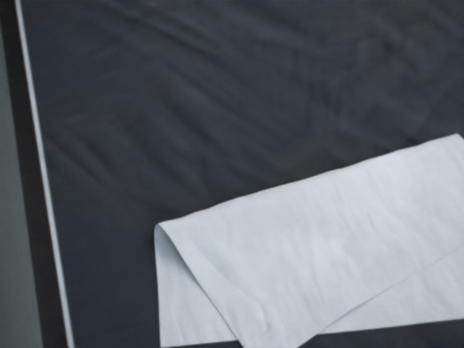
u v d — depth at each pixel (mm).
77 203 908
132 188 915
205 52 998
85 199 910
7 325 1403
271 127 948
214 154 933
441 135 939
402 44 999
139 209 903
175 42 1006
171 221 875
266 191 889
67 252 881
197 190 913
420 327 836
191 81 979
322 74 981
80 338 838
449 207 895
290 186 889
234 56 995
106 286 863
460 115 951
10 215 1675
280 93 969
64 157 935
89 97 972
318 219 880
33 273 1839
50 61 997
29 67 993
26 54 1002
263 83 976
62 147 941
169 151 936
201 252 868
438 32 1006
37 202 1920
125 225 895
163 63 992
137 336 837
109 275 868
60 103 969
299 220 879
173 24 1019
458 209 894
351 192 890
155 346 832
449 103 959
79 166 929
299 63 988
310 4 1029
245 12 1025
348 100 963
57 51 1003
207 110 960
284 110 958
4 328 1372
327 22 1016
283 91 971
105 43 1007
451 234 880
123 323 844
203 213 880
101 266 873
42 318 1791
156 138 944
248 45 1002
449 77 975
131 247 883
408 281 858
